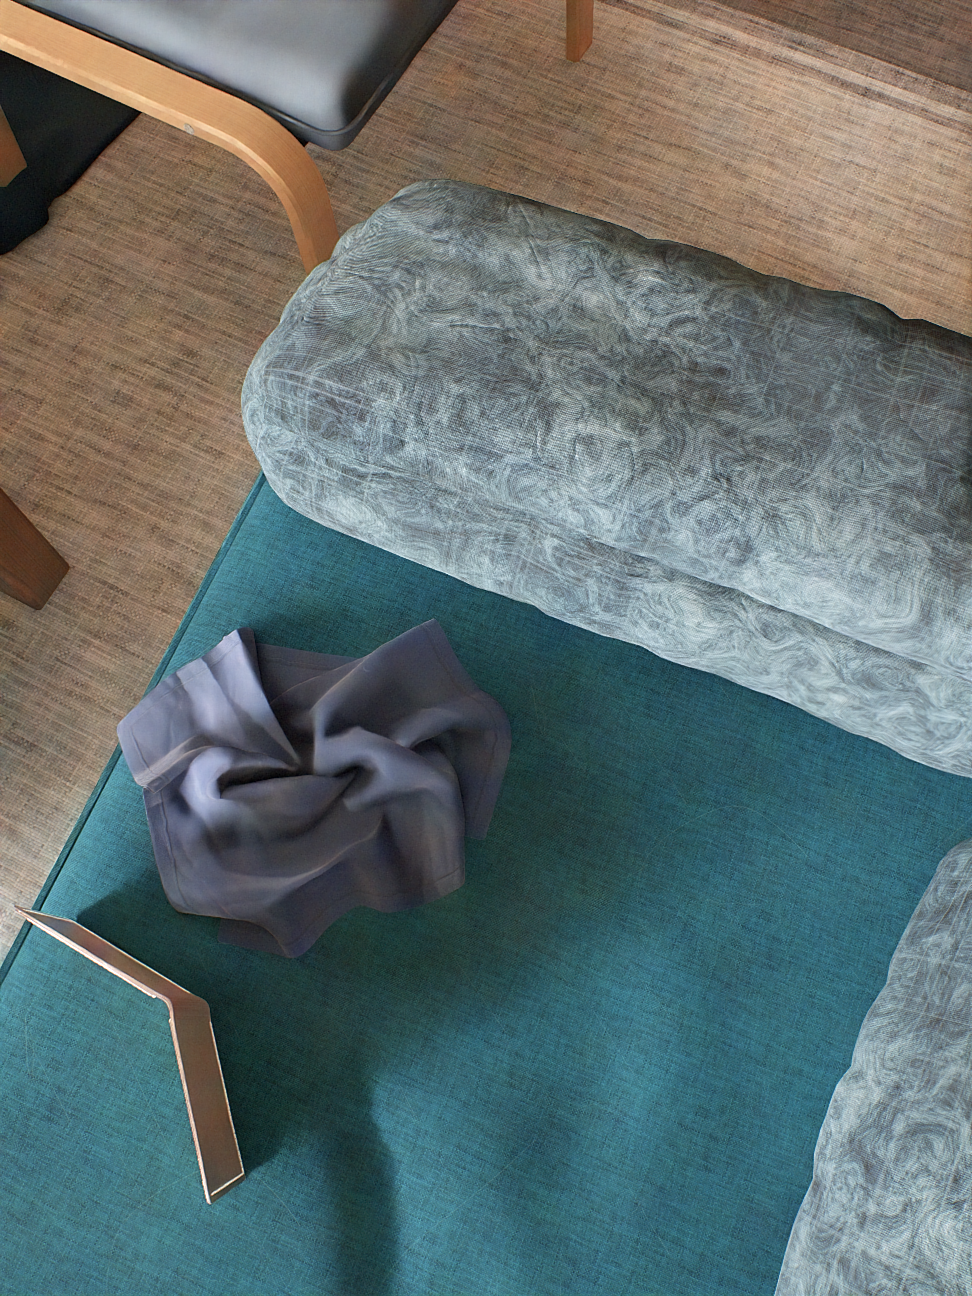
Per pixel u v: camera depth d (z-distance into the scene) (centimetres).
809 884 69.5
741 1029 66.6
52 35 105.7
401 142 146.3
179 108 102.4
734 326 63.6
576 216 67.6
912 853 70.2
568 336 63.3
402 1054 66.1
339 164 145.0
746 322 63.7
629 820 70.9
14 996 67.5
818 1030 66.6
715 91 149.8
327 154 145.6
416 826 70.2
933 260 140.2
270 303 137.3
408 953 68.1
